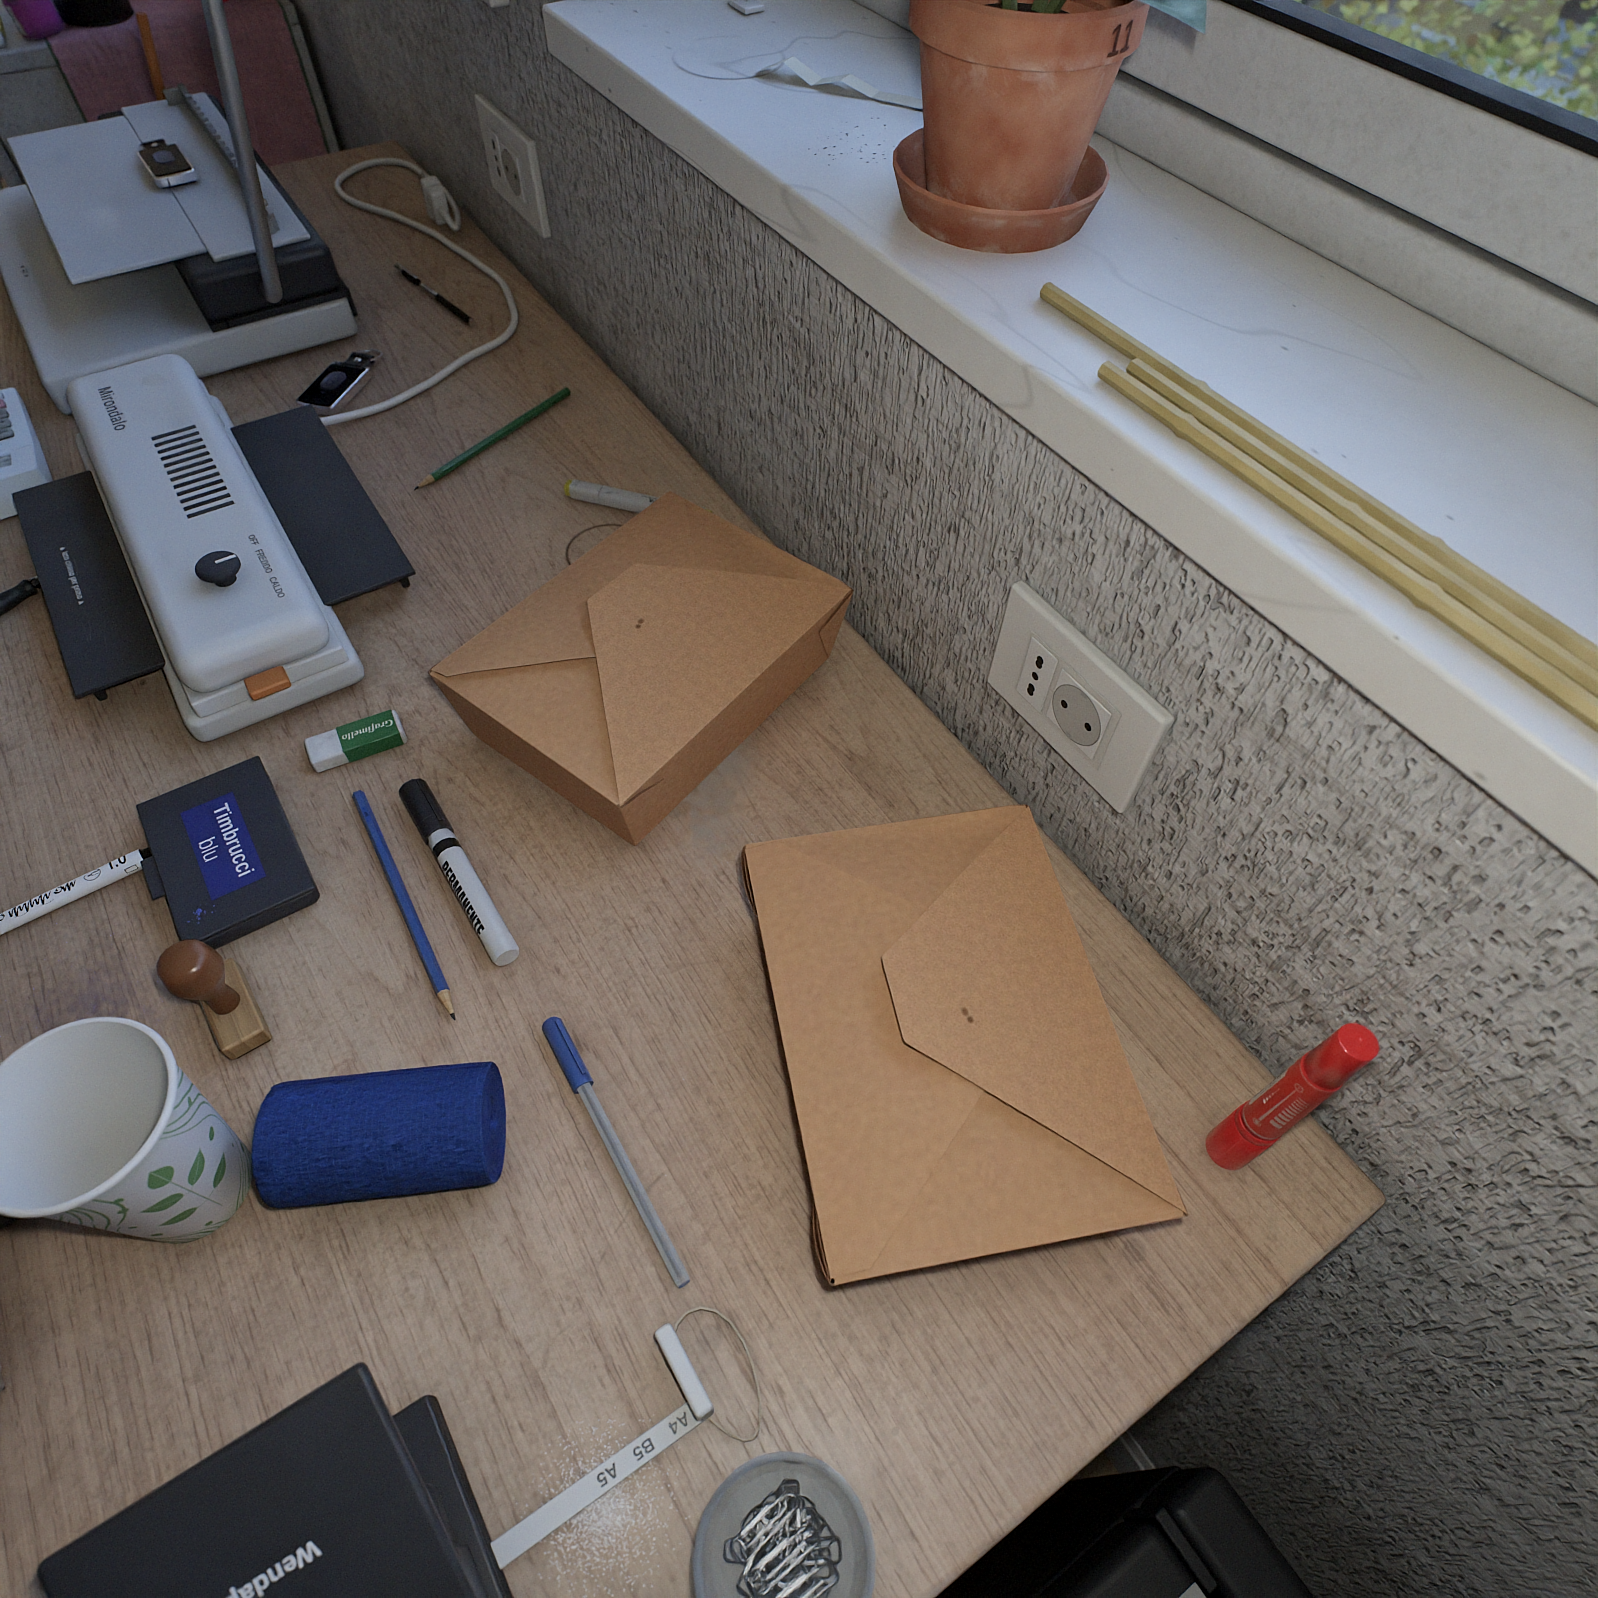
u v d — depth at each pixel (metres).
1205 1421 0.834
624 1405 0.440
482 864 0.599
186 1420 0.433
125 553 0.705
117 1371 0.443
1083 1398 0.446
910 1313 0.464
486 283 0.984
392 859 0.595
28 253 0.918
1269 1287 0.474
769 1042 0.538
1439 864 0.404
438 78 0.990
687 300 0.745
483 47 0.862
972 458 0.543
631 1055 0.532
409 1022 0.540
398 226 1.045
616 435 0.846
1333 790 0.433
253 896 0.563
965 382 0.520
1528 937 0.384
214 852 0.579
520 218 0.966
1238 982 0.545
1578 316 0.437
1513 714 0.339
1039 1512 0.986
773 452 0.735
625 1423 0.436
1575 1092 0.396
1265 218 0.535
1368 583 0.376
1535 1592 0.557
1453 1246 0.493
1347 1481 0.679
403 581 0.722
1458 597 0.365
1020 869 0.523
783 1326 0.459
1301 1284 0.622
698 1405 0.421
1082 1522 0.812
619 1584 0.404
